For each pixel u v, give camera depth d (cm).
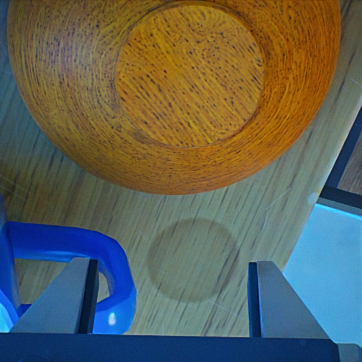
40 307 22.6
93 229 40.2
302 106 35.1
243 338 18.7
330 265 61.8
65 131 34.9
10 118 38.0
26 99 35.9
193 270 41.3
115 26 32.2
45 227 37.1
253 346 18.6
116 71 32.1
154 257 40.9
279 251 41.4
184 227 40.5
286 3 33.1
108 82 32.8
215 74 32.4
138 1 31.9
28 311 22.5
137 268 41.0
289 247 41.3
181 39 31.9
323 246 61.2
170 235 40.6
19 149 38.5
